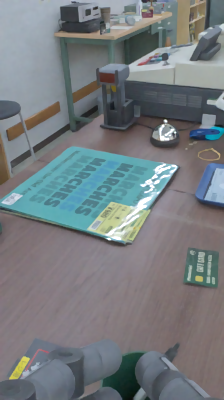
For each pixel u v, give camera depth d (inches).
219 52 46.54
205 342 20.03
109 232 27.69
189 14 209.87
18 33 103.93
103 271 24.81
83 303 22.60
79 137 43.58
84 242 27.41
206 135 41.58
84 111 144.55
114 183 33.69
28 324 21.46
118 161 37.30
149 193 32.08
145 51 160.67
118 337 20.50
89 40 114.71
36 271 25.07
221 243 26.76
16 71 106.45
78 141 42.64
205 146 40.22
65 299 22.92
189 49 52.37
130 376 16.32
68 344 20.25
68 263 25.59
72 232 28.47
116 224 28.49
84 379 6.16
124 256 25.96
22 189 33.45
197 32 245.16
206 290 23.11
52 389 5.39
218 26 50.61
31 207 30.93
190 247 26.51
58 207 30.76
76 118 131.84
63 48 119.84
